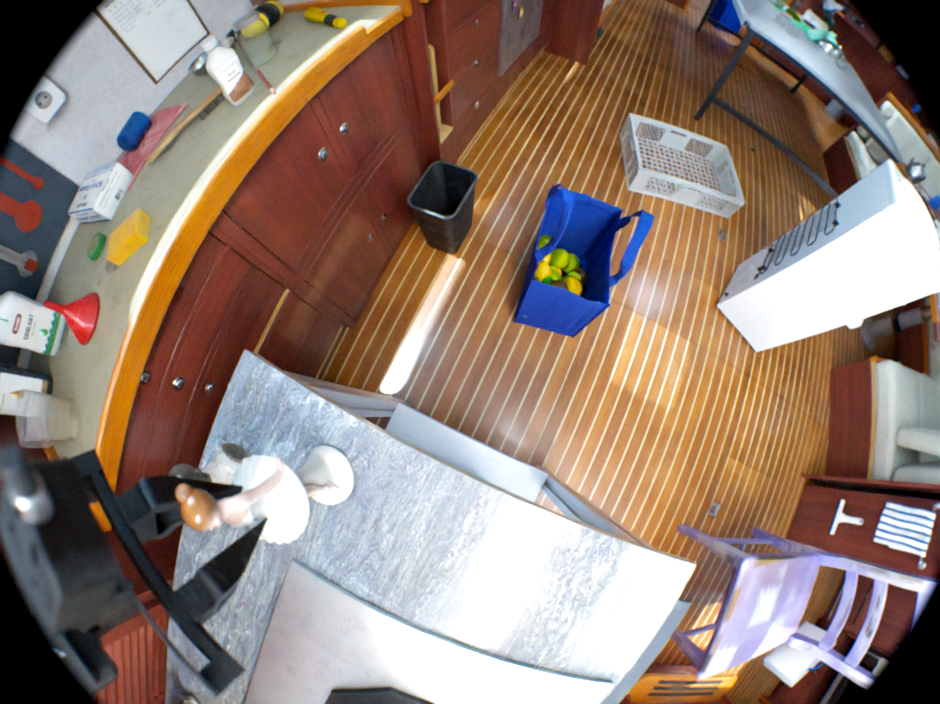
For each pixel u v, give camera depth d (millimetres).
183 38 414
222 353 633
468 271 1293
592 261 1181
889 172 362
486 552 311
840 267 612
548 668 281
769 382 1203
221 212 477
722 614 675
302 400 340
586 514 560
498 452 945
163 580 99
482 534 315
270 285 709
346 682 268
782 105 1609
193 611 98
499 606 299
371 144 802
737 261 1307
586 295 1151
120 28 237
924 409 712
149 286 362
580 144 1414
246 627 285
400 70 709
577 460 1164
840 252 584
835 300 694
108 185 376
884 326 1068
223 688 76
